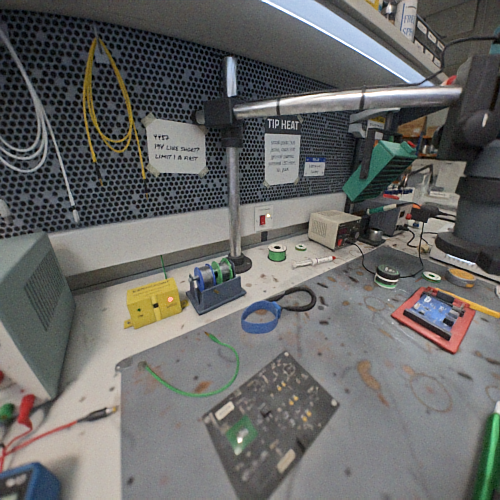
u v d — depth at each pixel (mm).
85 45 305
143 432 206
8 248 254
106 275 475
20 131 296
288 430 209
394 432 204
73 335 327
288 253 631
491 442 172
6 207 284
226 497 163
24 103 288
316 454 190
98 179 379
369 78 550
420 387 246
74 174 356
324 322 358
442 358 283
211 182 509
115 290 448
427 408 223
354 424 213
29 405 198
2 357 181
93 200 385
